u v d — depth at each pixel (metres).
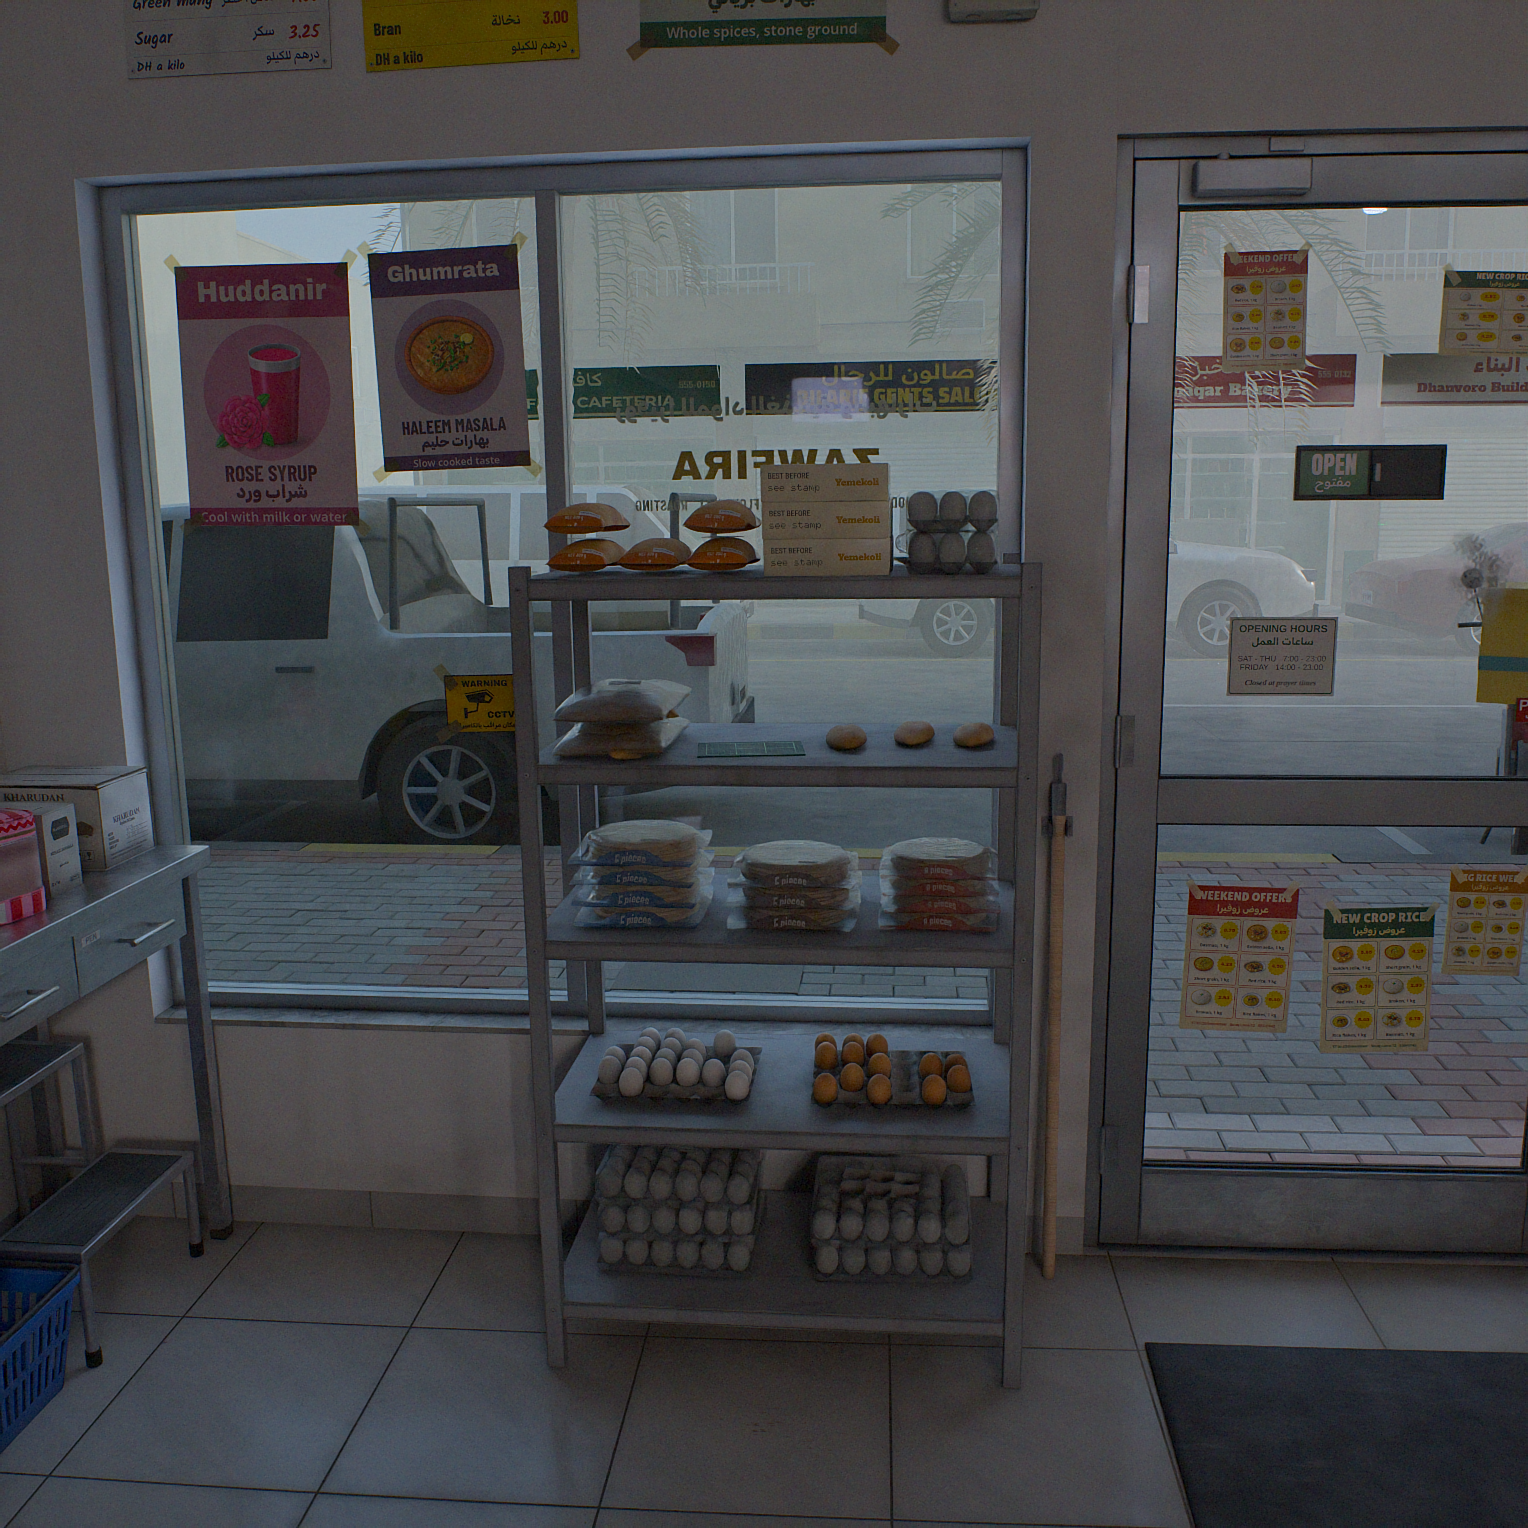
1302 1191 2.745
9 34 2.528
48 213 2.585
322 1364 2.447
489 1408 2.324
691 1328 2.550
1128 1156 2.767
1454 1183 2.713
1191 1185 2.765
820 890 2.341
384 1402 2.340
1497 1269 2.690
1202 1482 2.111
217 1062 2.885
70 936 2.291
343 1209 2.922
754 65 2.420
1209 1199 2.767
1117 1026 2.718
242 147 2.529
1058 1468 2.159
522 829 2.255
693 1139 2.333
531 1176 2.865
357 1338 2.525
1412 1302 2.588
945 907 2.305
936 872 2.294
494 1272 2.745
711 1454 2.205
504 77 2.463
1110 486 2.527
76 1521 2.053
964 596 2.119
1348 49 2.324
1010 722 2.562
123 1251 2.826
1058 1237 2.780
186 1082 2.901
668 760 2.256
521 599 2.184
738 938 2.291
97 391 2.660
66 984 2.330
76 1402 2.336
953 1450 2.206
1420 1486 2.087
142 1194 2.604
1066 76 2.375
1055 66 2.374
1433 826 2.597
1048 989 2.685
